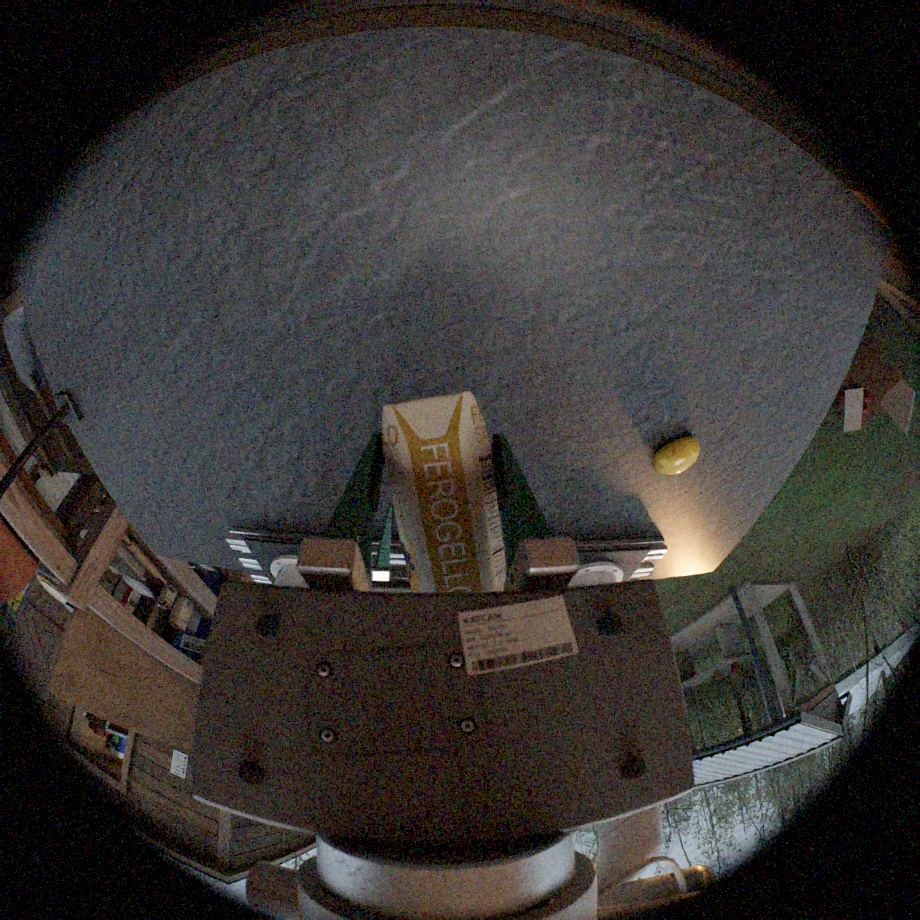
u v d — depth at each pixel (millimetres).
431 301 327
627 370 375
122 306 288
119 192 193
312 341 350
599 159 228
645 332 343
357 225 274
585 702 70
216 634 74
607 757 60
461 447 133
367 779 56
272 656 73
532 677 75
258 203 246
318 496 510
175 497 518
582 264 299
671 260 286
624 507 533
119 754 1978
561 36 185
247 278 296
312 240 279
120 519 889
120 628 821
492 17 163
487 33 147
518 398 403
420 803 54
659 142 206
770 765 2527
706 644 5320
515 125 213
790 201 208
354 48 152
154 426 413
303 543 97
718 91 188
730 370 366
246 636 75
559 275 308
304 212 260
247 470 474
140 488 504
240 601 82
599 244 284
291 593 85
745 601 4035
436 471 134
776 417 410
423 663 76
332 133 211
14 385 625
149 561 1248
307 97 182
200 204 234
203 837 1057
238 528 564
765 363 353
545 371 379
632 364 370
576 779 57
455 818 51
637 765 57
